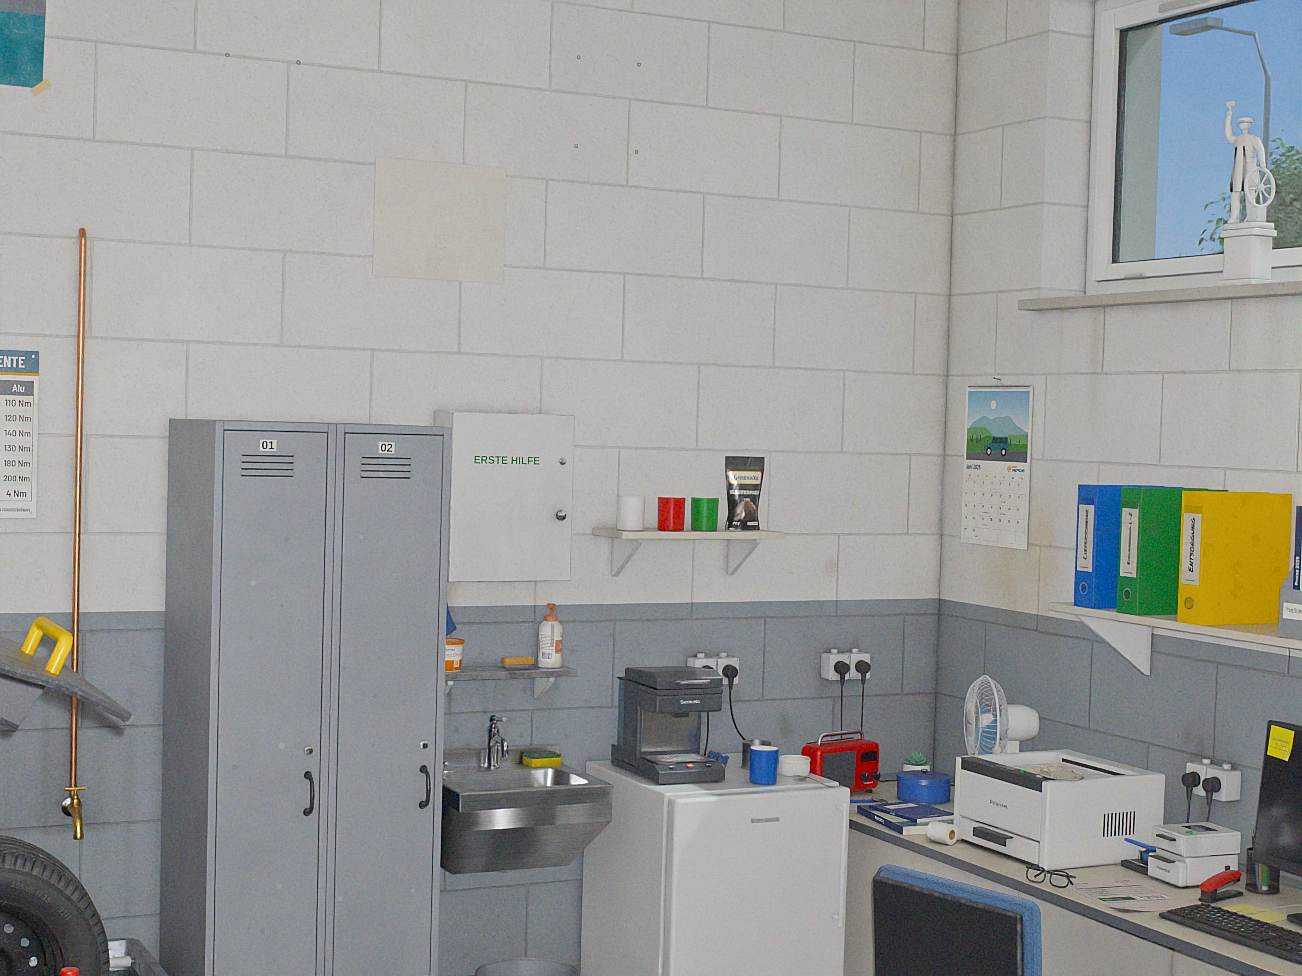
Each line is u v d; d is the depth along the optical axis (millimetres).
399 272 5278
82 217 4902
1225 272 4987
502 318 5419
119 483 4974
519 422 5293
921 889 4031
